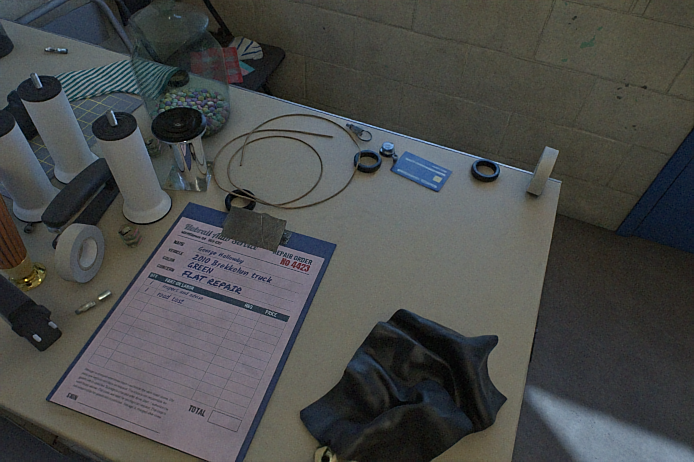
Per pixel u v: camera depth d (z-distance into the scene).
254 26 1.888
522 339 0.606
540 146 1.789
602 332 1.656
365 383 0.525
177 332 0.586
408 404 0.493
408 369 0.551
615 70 1.498
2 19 1.015
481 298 0.640
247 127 0.834
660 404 1.508
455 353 0.539
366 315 0.617
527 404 1.490
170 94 0.882
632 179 1.744
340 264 0.665
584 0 1.392
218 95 0.857
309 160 0.790
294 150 0.803
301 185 0.754
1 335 0.579
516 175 0.789
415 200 0.745
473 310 0.629
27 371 0.554
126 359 0.562
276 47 1.839
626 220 1.863
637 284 1.786
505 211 0.738
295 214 0.717
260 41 1.929
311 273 0.648
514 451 1.403
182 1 1.933
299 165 0.781
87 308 0.602
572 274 1.801
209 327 0.592
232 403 0.536
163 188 0.738
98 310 0.605
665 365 1.590
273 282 0.636
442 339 0.548
